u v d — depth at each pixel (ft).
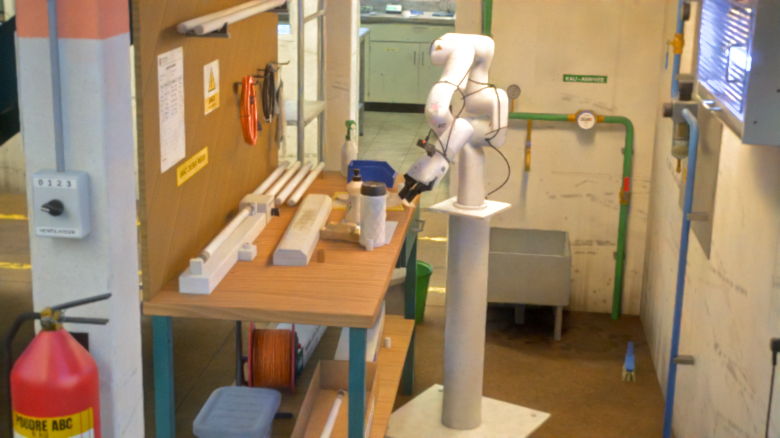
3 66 14.847
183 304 9.260
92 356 7.204
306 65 22.884
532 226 17.606
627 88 16.909
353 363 9.255
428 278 17.037
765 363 9.201
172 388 9.584
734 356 10.425
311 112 15.878
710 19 10.104
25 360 6.750
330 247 10.909
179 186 9.964
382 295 9.739
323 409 11.655
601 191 17.346
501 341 16.544
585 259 17.646
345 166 13.754
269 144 13.593
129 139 7.252
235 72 11.759
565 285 16.328
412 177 11.549
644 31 16.672
